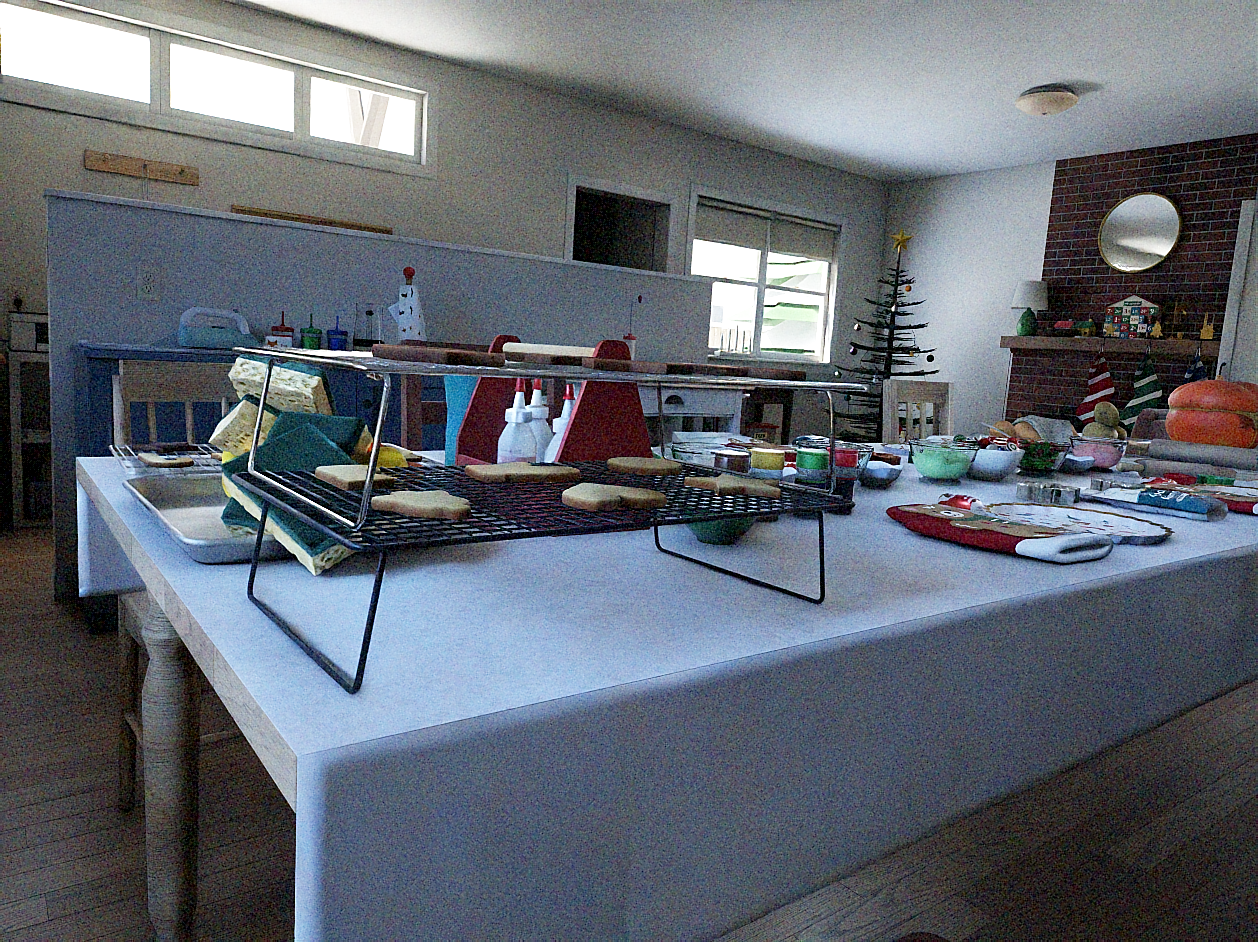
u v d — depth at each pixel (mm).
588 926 525
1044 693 837
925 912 1553
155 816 1219
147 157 4361
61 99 4114
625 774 525
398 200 5154
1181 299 5942
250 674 491
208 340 2988
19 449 3861
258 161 4669
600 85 5478
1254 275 5145
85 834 1622
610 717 511
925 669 706
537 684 504
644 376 547
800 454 1091
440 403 1959
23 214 4095
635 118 6073
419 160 5267
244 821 1699
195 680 1227
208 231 3052
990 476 1601
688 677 545
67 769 1850
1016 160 6687
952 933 1499
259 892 1488
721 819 583
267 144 4677
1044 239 6697
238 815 1718
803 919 1511
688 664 553
